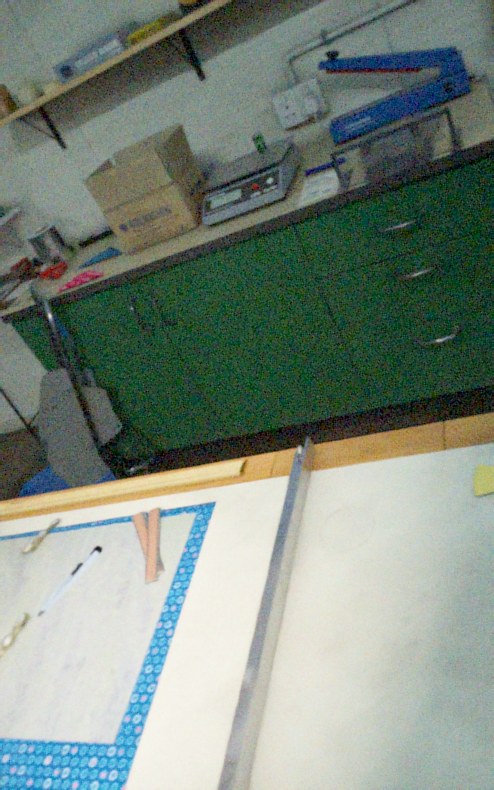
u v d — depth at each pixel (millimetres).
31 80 2390
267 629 700
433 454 834
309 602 738
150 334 2271
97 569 951
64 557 1011
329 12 2031
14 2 2225
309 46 2087
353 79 2140
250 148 2369
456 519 737
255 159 2072
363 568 742
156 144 2209
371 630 675
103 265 2272
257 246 1950
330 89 2176
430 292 1919
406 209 1772
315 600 737
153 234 2160
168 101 2325
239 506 925
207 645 755
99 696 763
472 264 1832
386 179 1710
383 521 783
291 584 770
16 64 2364
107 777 677
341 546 782
